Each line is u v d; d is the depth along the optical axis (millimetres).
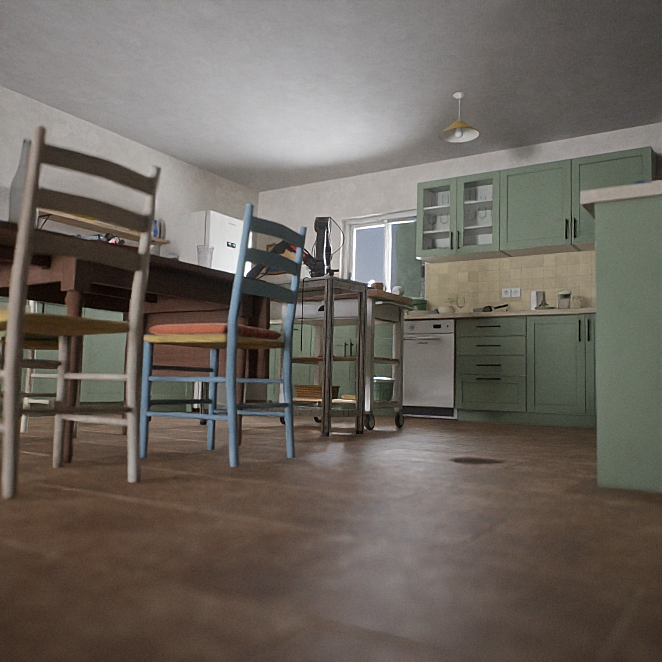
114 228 5661
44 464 2148
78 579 938
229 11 3951
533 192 5597
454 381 5560
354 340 6132
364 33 4155
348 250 7055
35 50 4494
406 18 3975
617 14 3886
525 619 823
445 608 854
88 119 5660
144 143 6196
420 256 6107
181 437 3265
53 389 4727
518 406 5257
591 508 1605
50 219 5349
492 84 4808
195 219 6100
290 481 1907
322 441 3239
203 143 6152
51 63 4672
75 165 1688
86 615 798
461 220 5919
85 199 1719
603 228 2032
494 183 5783
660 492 1885
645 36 4120
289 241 2475
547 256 5808
